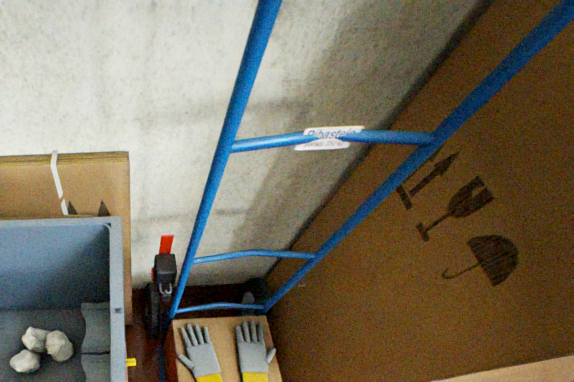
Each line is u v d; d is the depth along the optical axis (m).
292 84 0.510
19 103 0.516
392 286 0.574
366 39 0.456
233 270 1.076
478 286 0.435
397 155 0.551
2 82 0.485
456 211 0.459
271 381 0.812
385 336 0.596
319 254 0.617
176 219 0.810
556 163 0.351
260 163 0.655
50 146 0.593
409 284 0.539
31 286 0.615
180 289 0.726
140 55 0.460
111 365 0.360
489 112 0.412
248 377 0.801
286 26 0.436
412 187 0.525
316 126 0.582
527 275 0.381
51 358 0.676
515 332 0.396
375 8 0.423
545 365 0.409
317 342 0.811
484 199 0.423
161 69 0.479
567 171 0.343
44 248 0.496
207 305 0.878
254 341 0.834
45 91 0.500
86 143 0.591
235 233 0.879
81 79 0.487
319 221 0.777
